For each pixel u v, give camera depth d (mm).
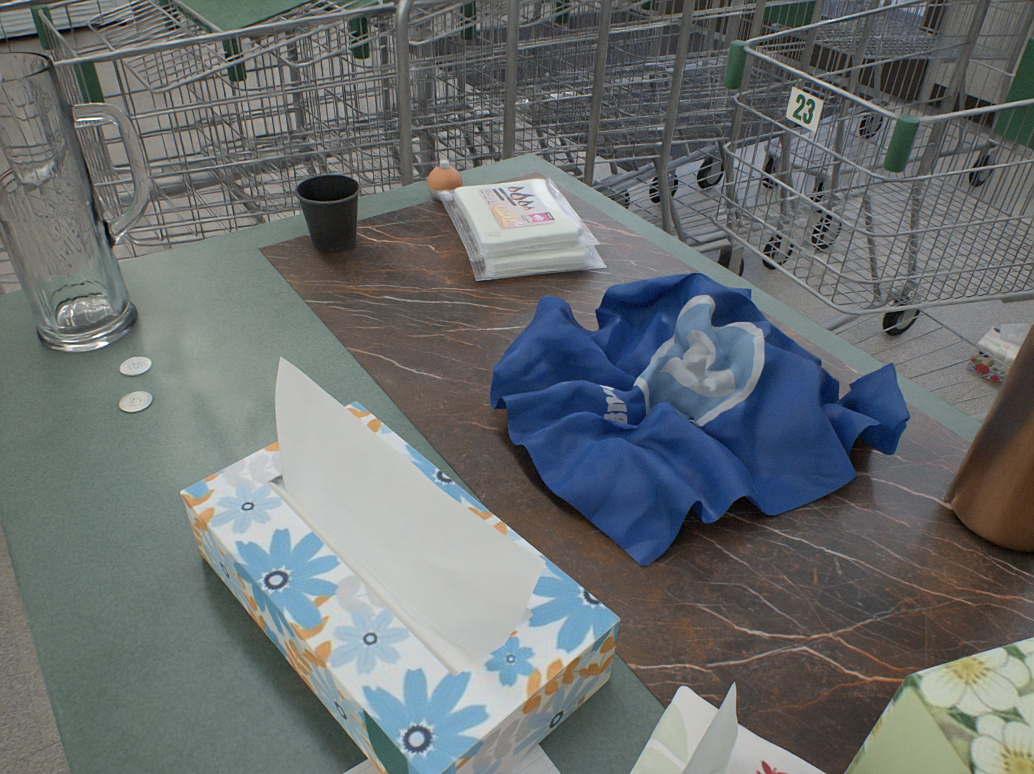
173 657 447
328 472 433
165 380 634
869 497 555
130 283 742
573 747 414
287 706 427
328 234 775
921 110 3719
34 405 608
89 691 430
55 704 424
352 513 426
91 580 486
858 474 572
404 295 735
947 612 482
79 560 497
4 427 588
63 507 530
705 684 443
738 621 475
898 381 657
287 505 462
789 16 2321
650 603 483
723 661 454
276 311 712
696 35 4524
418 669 384
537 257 760
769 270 2557
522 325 703
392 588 409
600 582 494
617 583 494
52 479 549
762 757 323
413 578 399
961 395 2095
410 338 684
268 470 483
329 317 705
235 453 574
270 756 406
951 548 521
